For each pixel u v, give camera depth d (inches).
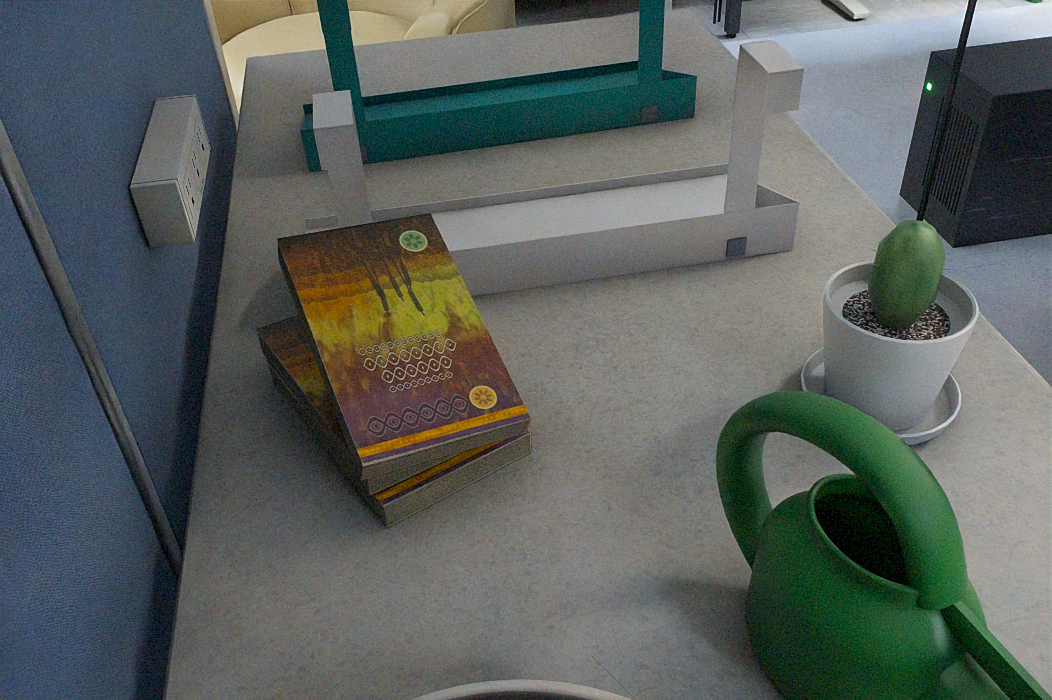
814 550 17.22
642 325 28.66
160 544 24.79
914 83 89.20
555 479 23.85
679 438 24.78
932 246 22.03
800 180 35.08
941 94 66.04
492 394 23.14
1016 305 61.85
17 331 17.91
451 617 20.77
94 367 21.62
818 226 32.54
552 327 28.80
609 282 30.53
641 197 34.59
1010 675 15.28
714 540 22.09
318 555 22.31
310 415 24.88
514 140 38.52
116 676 20.33
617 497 23.27
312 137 36.65
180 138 28.91
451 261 25.38
